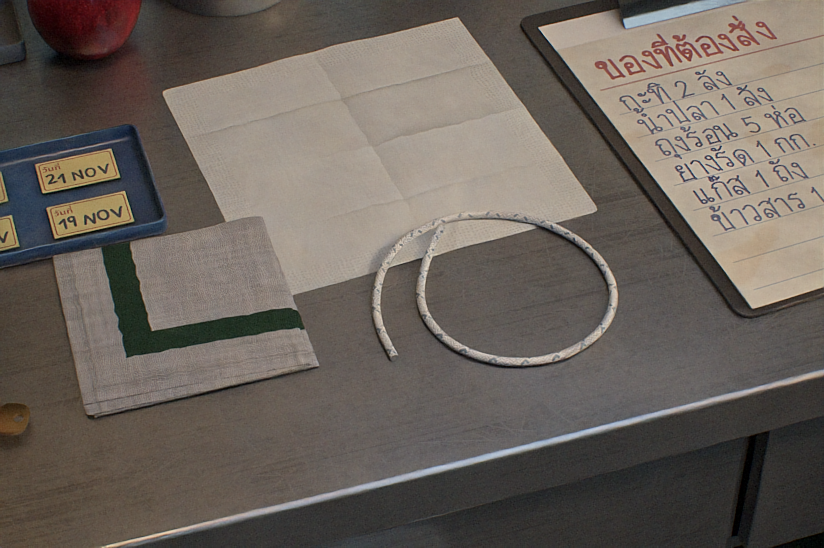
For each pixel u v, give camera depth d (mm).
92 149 1222
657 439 1066
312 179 1199
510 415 1054
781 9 1325
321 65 1286
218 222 1172
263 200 1186
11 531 995
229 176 1202
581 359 1085
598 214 1175
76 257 1139
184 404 1062
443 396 1065
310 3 1341
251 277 1129
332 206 1180
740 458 1131
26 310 1117
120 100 1262
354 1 1342
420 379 1075
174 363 1079
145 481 1021
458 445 1038
